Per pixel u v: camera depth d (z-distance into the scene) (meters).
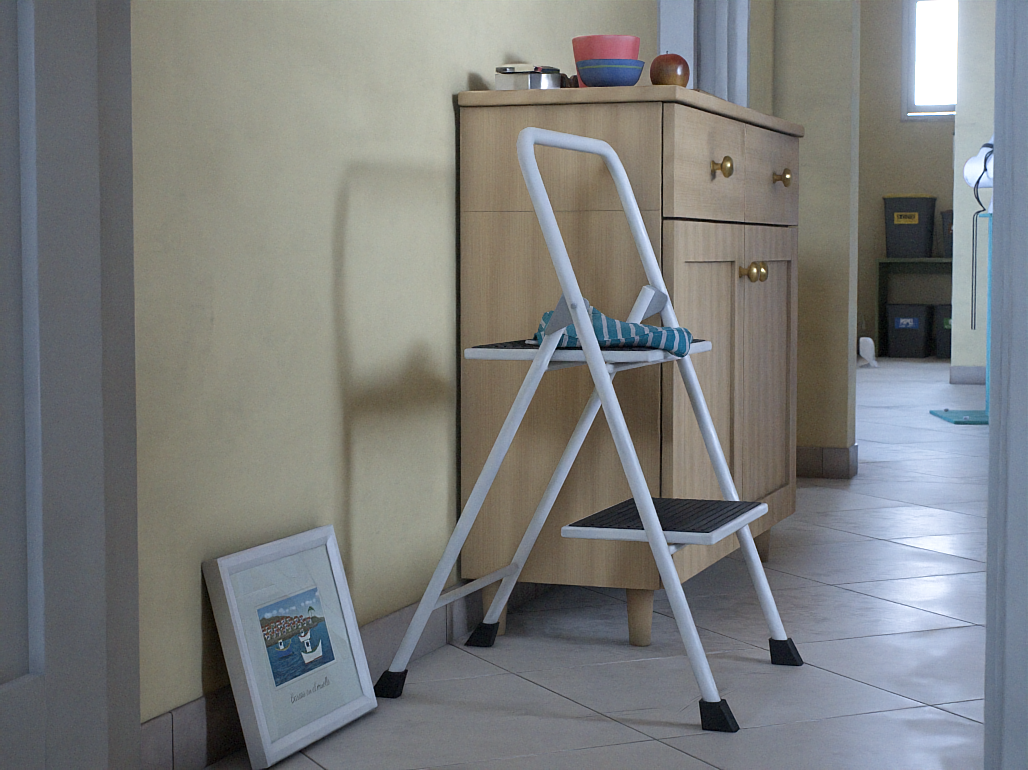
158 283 2.055
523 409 2.421
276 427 2.325
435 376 2.804
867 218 11.092
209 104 2.151
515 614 3.089
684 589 3.319
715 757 2.210
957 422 6.547
